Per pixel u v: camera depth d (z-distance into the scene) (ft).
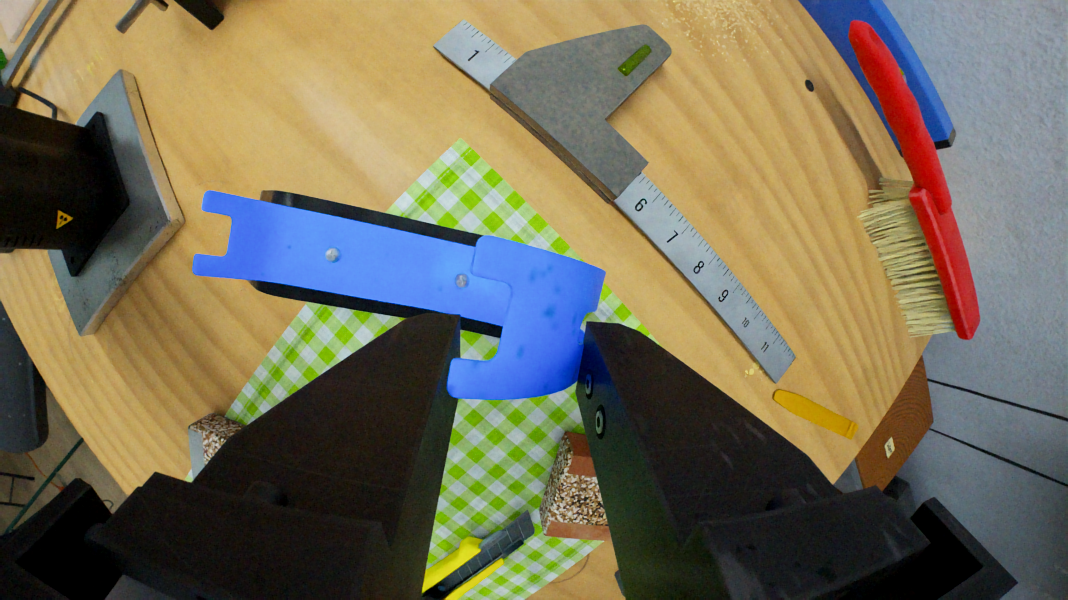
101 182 0.472
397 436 0.180
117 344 0.584
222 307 0.609
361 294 0.536
